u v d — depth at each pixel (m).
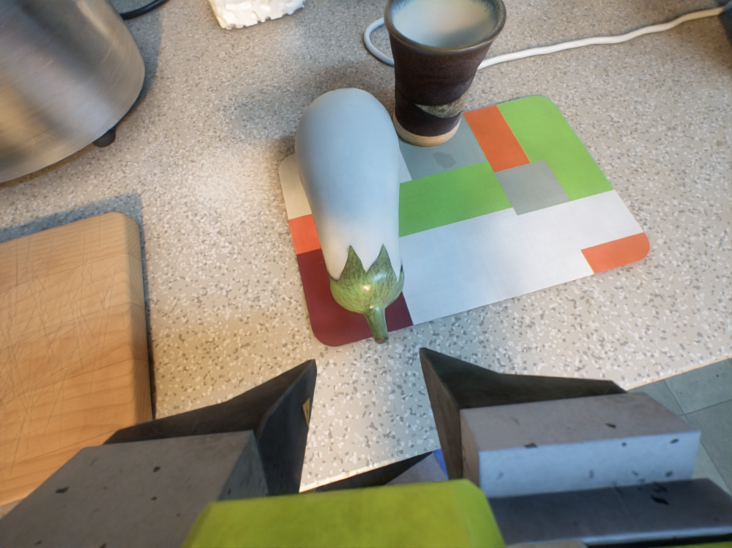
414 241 0.242
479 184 0.259
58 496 0.053
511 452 0.052
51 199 0.276
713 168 0.260
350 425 0.200
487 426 0.057
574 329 0.217
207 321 0.229
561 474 0.053
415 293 0.227
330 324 0.221
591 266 0.229
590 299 0.224
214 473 0.054
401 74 0.225
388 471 0.846
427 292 0.227
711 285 0.224
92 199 0.274
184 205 0.268
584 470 0.053
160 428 0.072
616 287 0.227
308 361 0.122
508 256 0.235
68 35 0.230
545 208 0.248
